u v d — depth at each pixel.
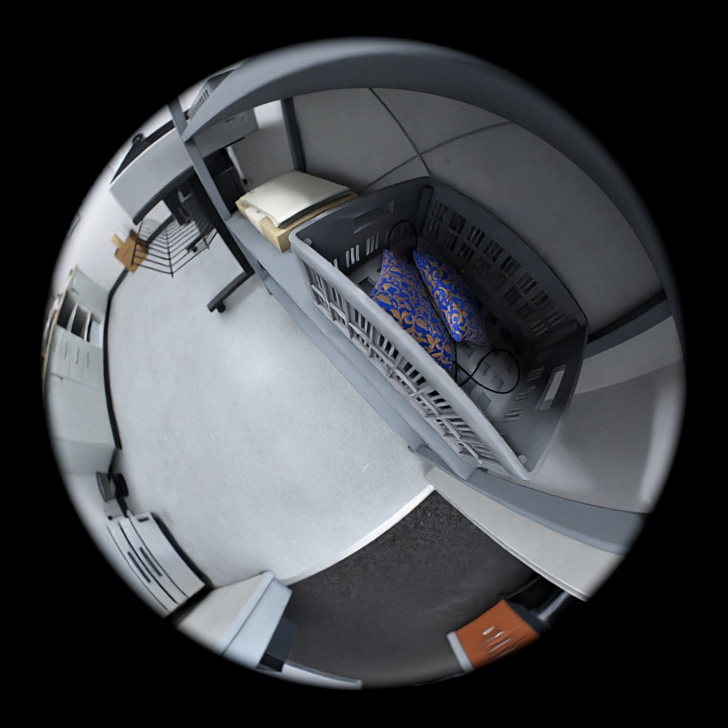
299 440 0.782
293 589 0.555
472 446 0.234
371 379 0.342
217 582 0.490
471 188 0.250
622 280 0.104
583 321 0.203
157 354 0.863
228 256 1.034
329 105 0.209
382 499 0.724
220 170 0.779
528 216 0.205
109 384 0.785
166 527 0.563
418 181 0.259
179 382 0.825
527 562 0.129
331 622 0.470
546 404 0.426
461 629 0.358
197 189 0.350
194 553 0.543
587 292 0.189
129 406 0.761
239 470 0.734
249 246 0.422
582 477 0.164
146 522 0.420
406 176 0.327
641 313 0.077
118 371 0.821
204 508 0.658
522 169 0.143
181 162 0.190
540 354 0.313
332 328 0.363
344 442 0.784
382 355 0.265
